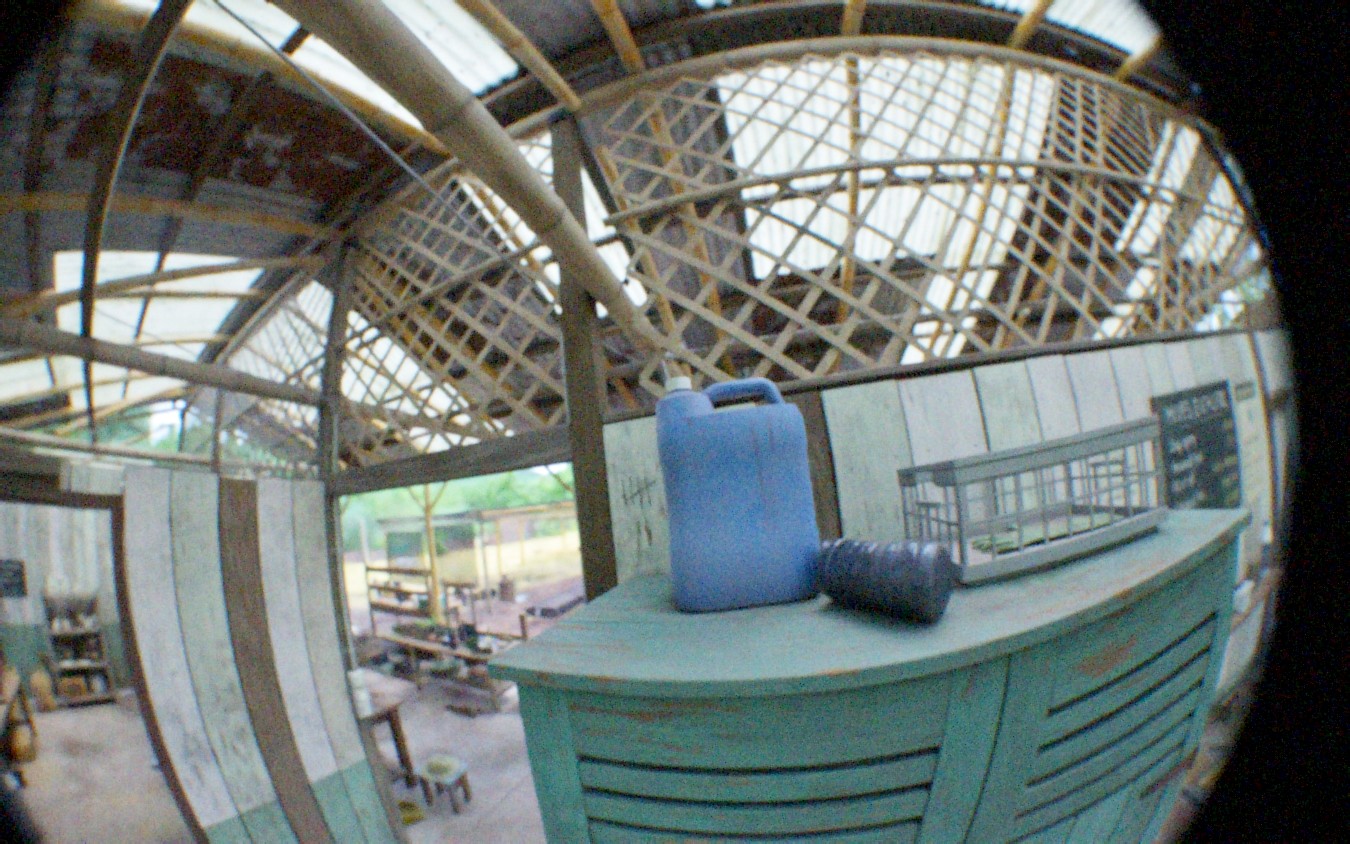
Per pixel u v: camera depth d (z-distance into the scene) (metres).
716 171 1.636
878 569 0.357
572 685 0.365
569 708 0.386
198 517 0.901
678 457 0.563
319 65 0.720
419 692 3.720
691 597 0.535
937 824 0.204
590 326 1.021
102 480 0.574
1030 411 0.570
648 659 0.387
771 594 0.505
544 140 1.511
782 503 0.520
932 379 0.683
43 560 1.223
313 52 0.658
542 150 1.560
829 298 2.373
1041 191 0.544
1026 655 0.208
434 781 1.998
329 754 1.104
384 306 1.986
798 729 0.294
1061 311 1.848
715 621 0.485
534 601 8.501
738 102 1.282
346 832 0.987
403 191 1.506
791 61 0.919
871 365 0.781
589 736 0.373
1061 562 0.278
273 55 0.525
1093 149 0.599
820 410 0.784
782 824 0.280
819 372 0.837
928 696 0.248
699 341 2.911
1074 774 0.130
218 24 0.321
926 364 0.689
